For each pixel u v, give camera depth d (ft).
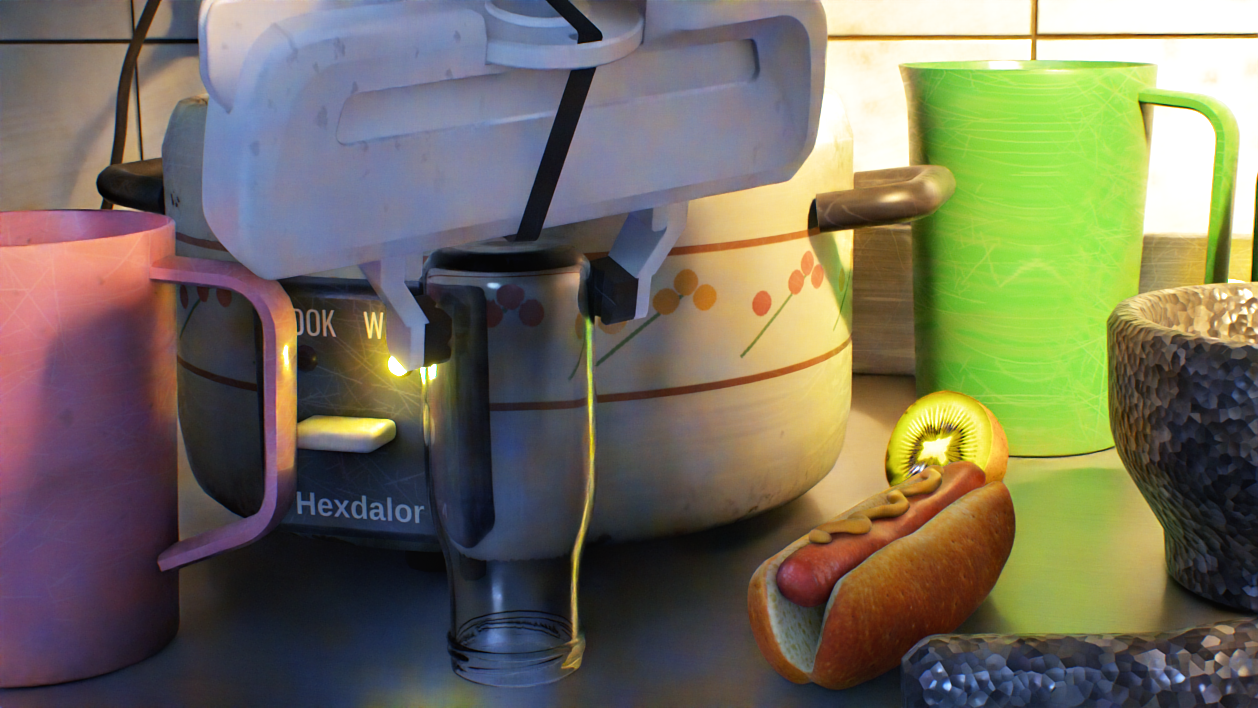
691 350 2.171
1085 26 3.333
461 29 1.617
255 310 2.101
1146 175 2.845
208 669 1.983
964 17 3.393
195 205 2.259
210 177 1.641
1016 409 2.827
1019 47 3.375
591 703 1.875
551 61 1.640
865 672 1.867
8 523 1.884
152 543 1.993
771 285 2.239
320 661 2.003
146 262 1.929
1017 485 2.690
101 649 1.955
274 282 1.969
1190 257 3.273
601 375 2.128
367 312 2.055
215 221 1.648
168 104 3.913
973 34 3.397
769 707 1.859
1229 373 1.997
